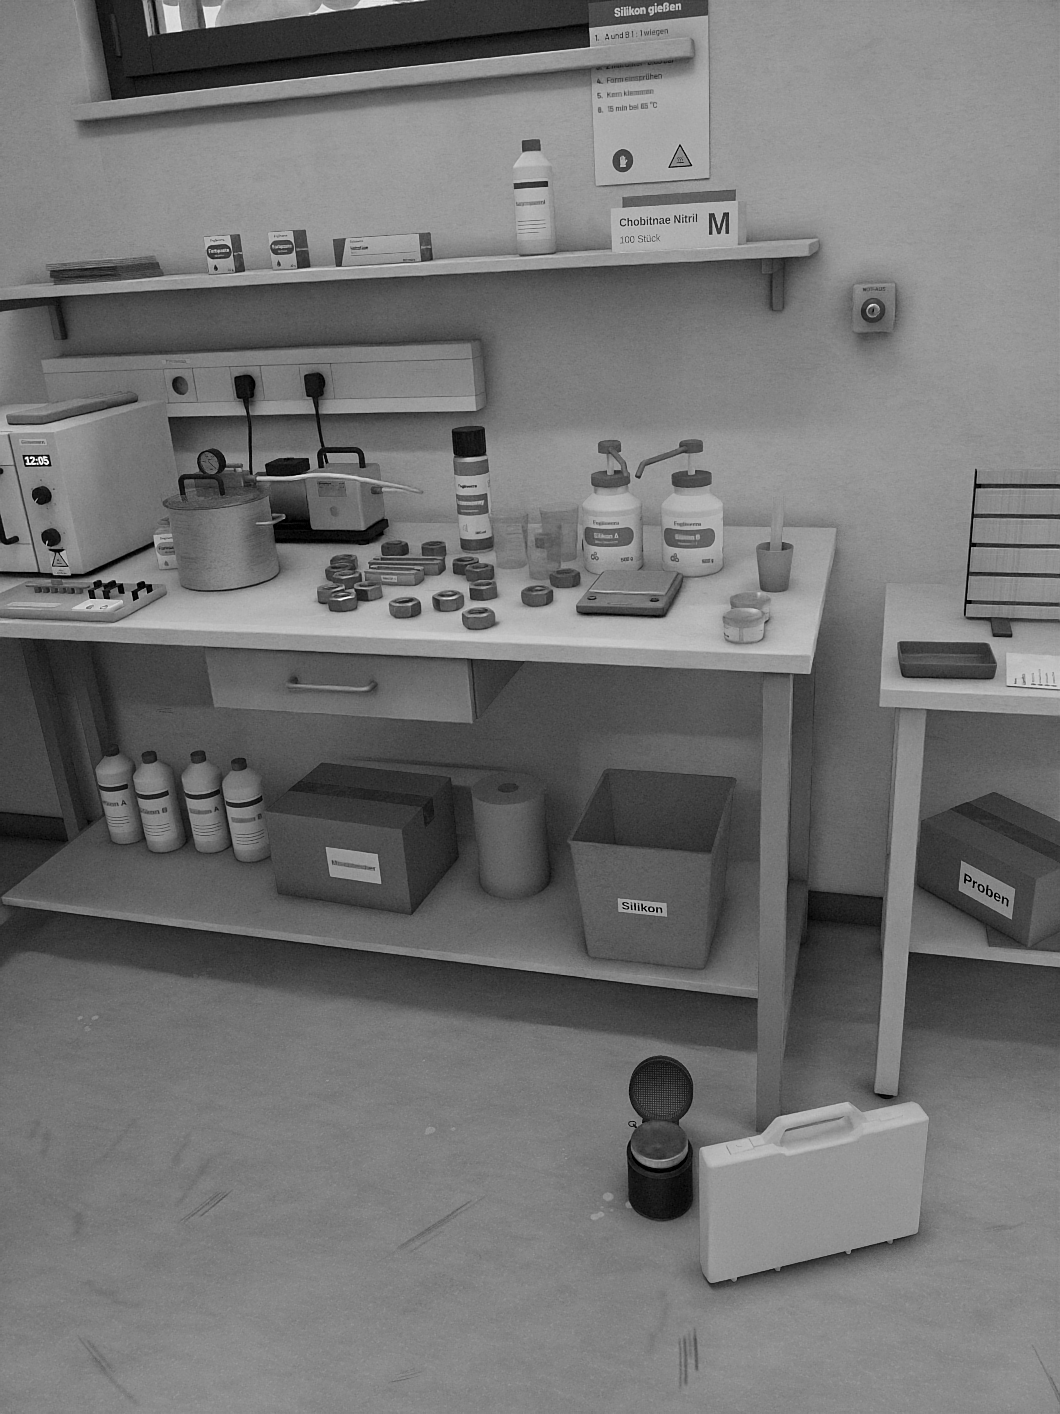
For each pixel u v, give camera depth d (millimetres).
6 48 2352
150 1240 1868
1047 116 1904
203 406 2467
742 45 1988
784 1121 1651
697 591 1910
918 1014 2275
